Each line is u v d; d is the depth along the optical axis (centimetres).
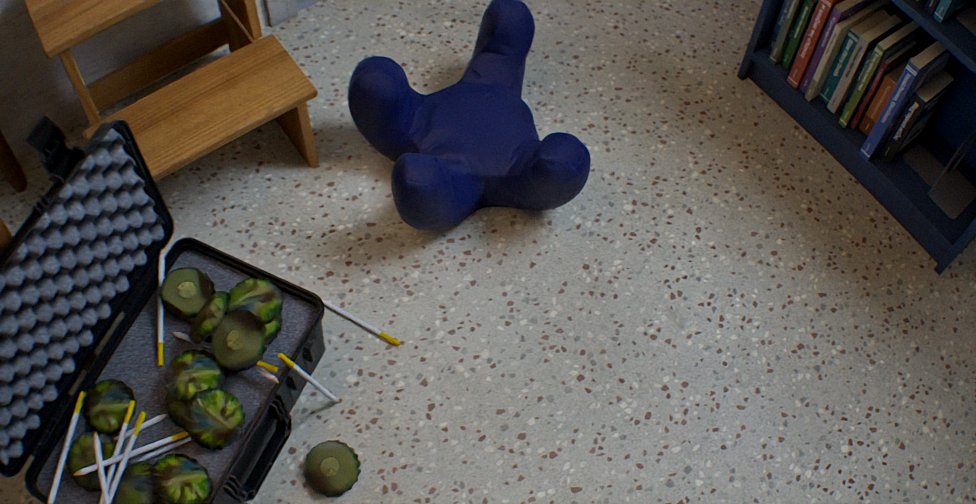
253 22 143.8
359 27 179.0
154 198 123.4
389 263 147.0
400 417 131.8
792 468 127.8
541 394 134.5
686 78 173.4
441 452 128.8
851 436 130.7
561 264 147.8
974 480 125.5
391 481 126.0
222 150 159.8
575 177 136.4
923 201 147.2
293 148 160.3
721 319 142.6
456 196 141.4
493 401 133.7
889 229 154.0
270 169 157.5
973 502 123.2
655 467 128.0
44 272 103.6
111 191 112.5
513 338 139.8
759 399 134.4
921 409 133.2
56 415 113.3
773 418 132.6
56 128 98.5
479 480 126.5
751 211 155.2
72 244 106.8
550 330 140.8
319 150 160.2
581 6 184.6
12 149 155.4
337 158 159.2
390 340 138.2
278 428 123.9
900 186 148.9
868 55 143.9
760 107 169.9
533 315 142.2
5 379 100.3
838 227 153.9
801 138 165.8
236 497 114.4
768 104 170.5
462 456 128.5
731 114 168.4
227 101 139.1
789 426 131.8
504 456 128.7
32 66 144.8
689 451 129.5
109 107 165.9
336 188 155.4
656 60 176.0
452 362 137.2
